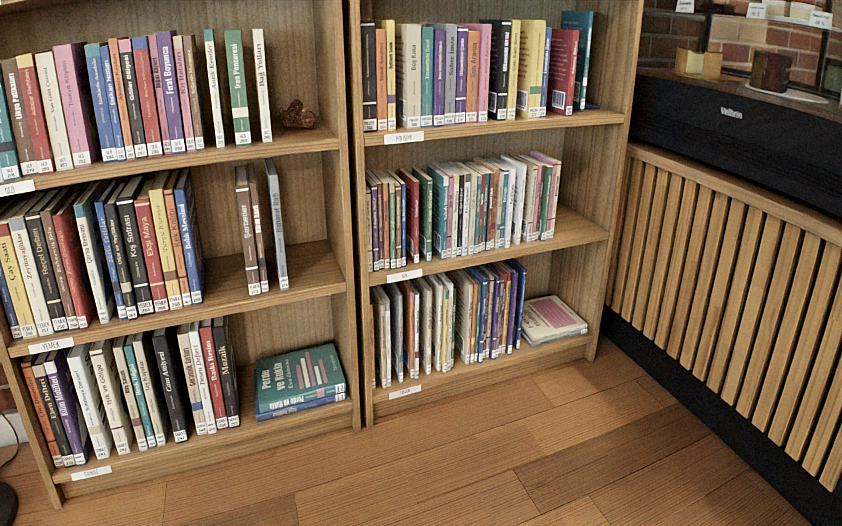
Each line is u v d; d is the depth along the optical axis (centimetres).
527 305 176.1
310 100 133.1
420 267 130.9
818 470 104.6
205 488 123.6
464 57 118.2
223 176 131.5
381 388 142.4
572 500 119.8
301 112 118.8
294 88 130.5
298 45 127.2
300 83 130.7
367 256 123.3
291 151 108.0
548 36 124.0
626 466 128.3
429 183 125.7
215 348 121.0
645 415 144.8
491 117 129.9
